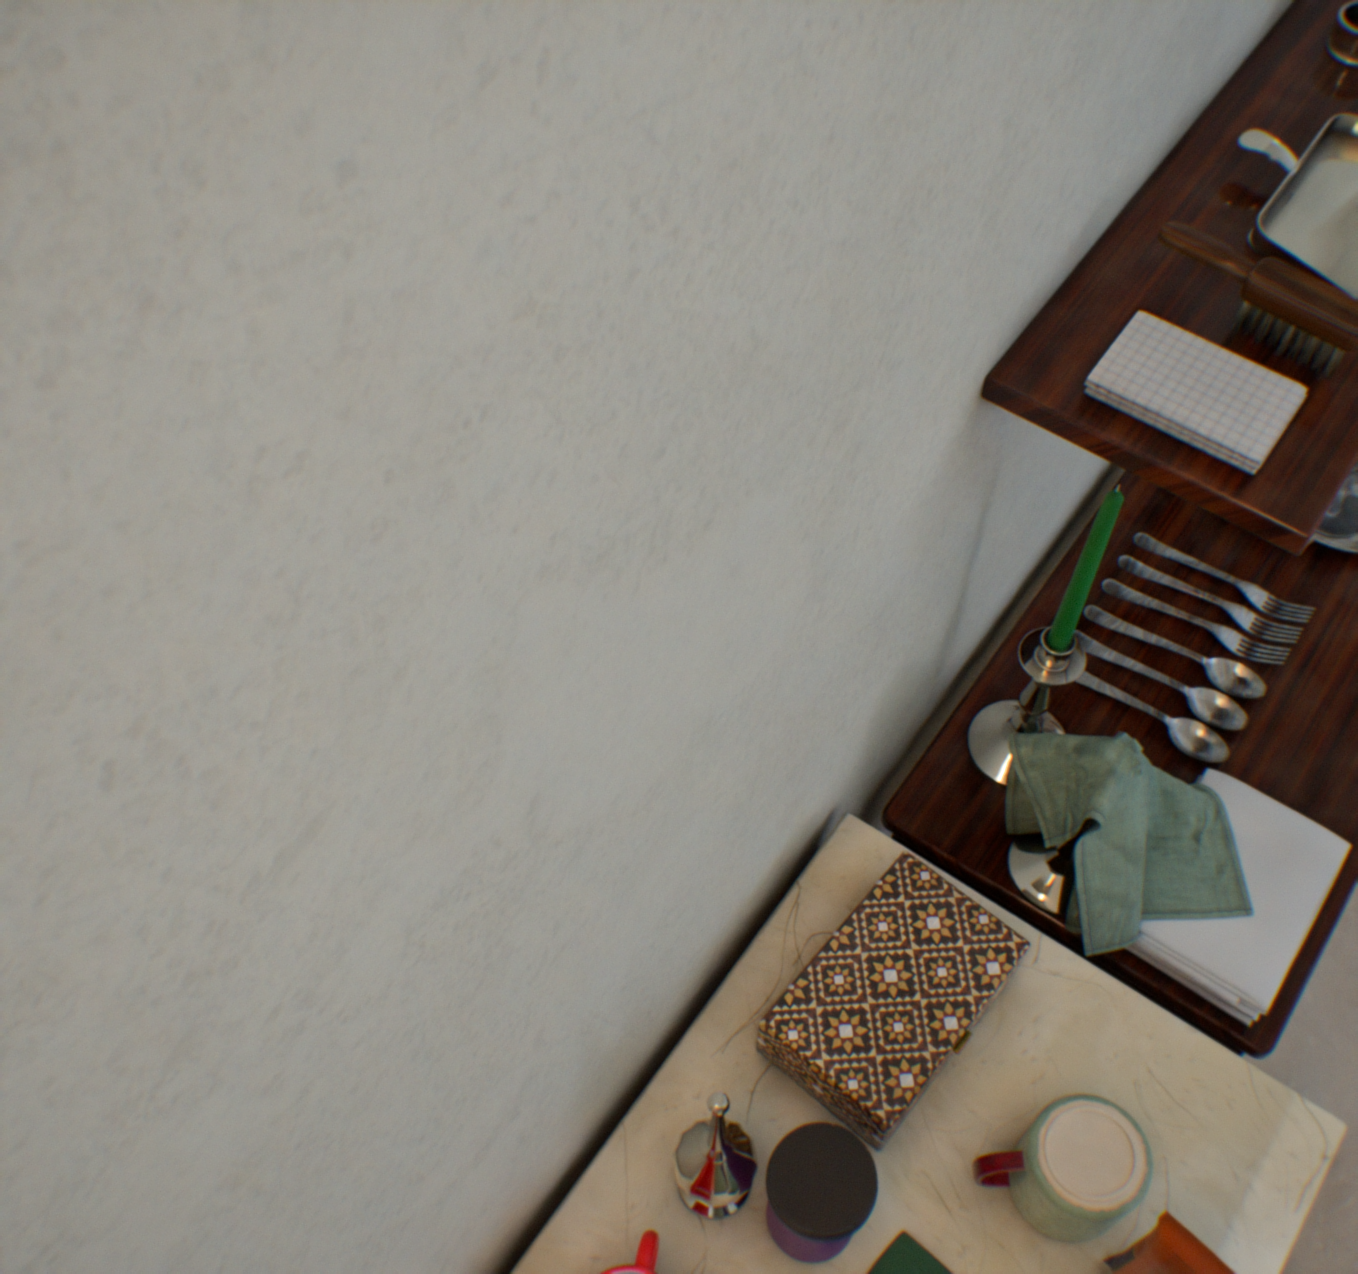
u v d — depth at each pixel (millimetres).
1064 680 1322
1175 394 967
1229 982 1308
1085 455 1532
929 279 793
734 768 970
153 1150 541
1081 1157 1074
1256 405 963
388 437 435
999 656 1541
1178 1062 1206
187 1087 539
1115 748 1216
